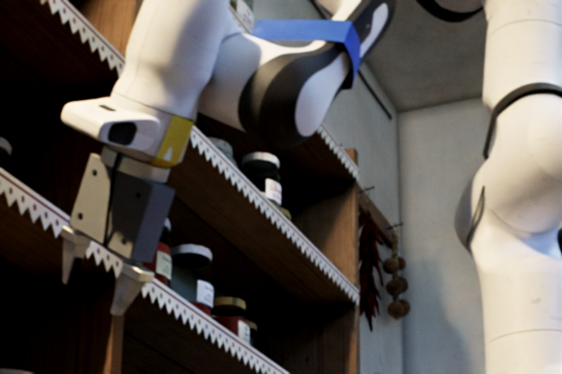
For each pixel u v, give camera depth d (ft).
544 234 4.166
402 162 12.184
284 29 3.864
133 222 3.679
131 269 3.705
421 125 12.234
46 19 4.643
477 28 10.865
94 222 3.793
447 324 11.410
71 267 3.913
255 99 3.648
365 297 9.991
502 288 3.915
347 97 10.737
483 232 4.150
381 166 11.531
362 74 11.190
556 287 3.865
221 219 6.497
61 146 5.159
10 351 4.908
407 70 11.573
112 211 3.741
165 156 3.651
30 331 4.899
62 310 4.866
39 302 4.928
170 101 3.589
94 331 4.766
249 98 3.664
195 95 3.660
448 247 11.667
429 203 11.907
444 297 11.513
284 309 7.893
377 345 10.694
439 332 11.417
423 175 12.037
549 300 3.843
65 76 5.057
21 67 4.984
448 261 11.619
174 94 3.592
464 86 11.861
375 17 3.957
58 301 4.890
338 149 7.701
